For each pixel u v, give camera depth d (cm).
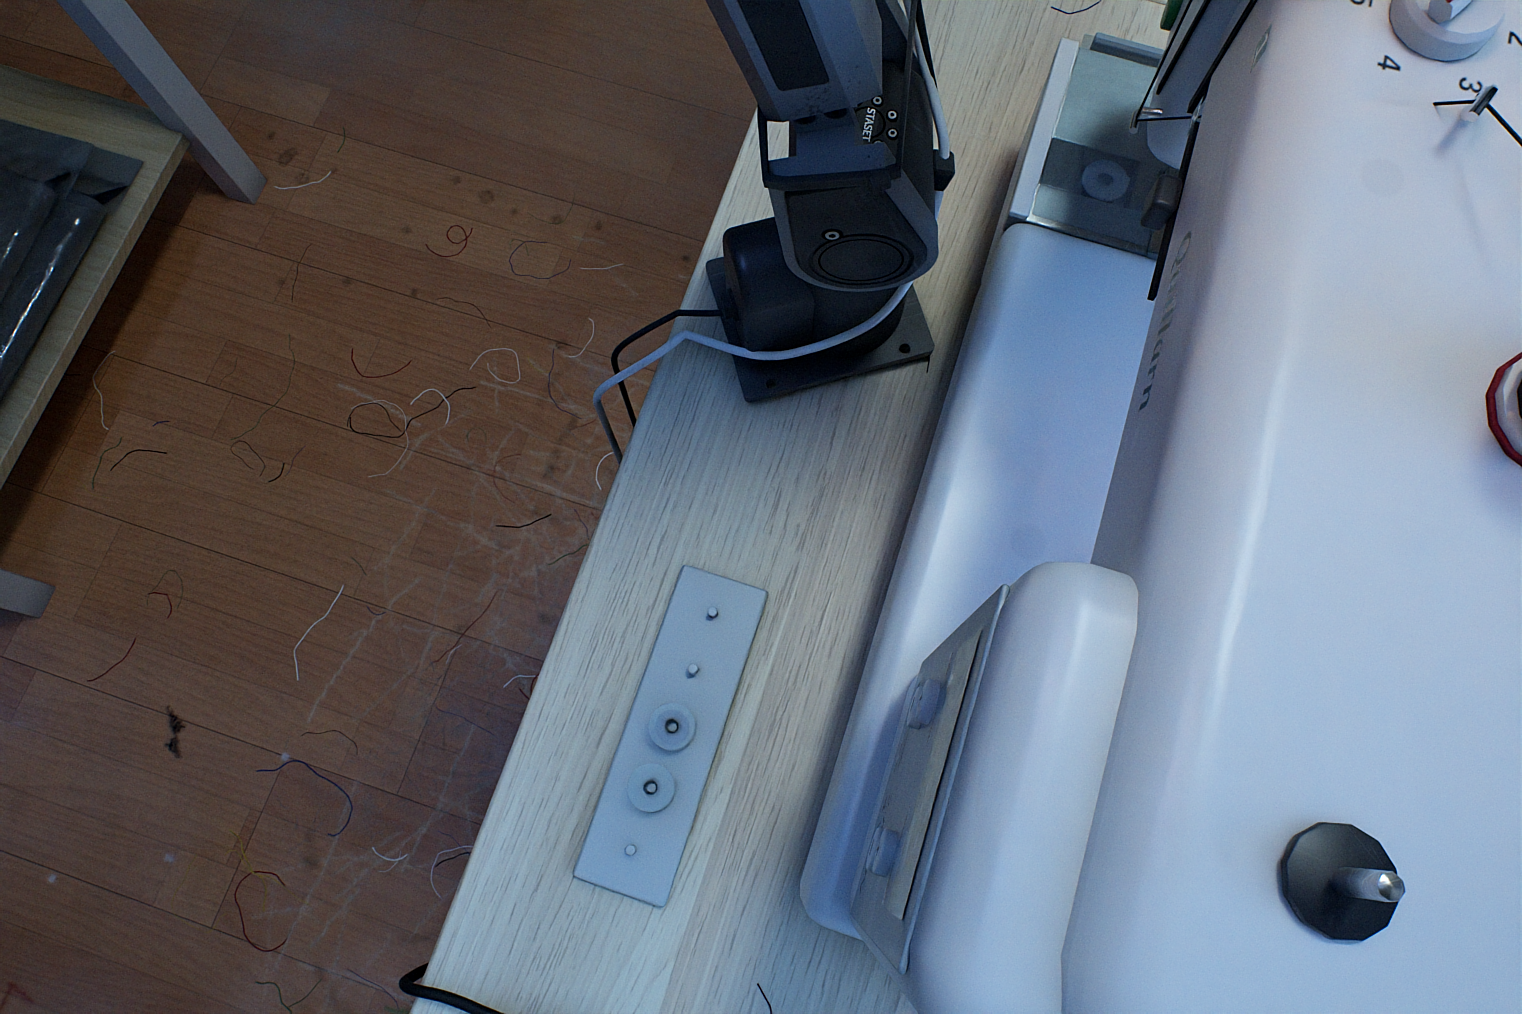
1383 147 25.3
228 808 121.5
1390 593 22.4
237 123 146.3
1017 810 22.5
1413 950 20.5
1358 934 20.2
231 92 147.7
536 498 131.5
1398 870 20.9
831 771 49.7
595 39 150.0
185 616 127.5
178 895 118.9
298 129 146.0
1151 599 23.3
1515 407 23.0
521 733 50.2
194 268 140.2
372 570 129.0
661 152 145.0
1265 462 23.2
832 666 51.1
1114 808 21.9
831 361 54.4
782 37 33.3
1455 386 23.6
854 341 52.7
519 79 148.2
